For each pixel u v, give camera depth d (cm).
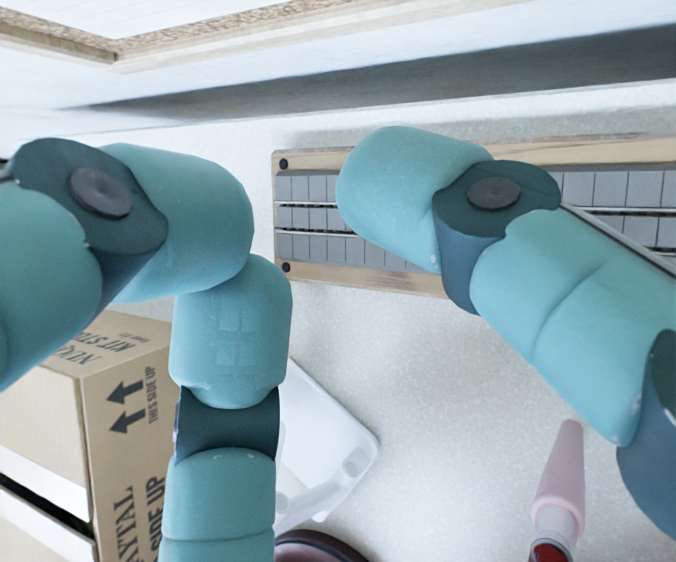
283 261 28.9
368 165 7.5
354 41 24.3
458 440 26.4
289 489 33.4
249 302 7.8
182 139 33.5
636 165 19.0
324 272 27.5
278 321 8.2
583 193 19.9
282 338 8.3
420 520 28.4
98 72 30.9
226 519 7.2
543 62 28.7
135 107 45.1
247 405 7.9
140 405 30.5
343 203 8.0
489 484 25.8
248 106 44.8
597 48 25.7
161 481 32.5
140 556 31.5
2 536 34.6
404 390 27.6
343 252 26.2
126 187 5.5
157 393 31.6
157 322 37.0
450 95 39.5
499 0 14.9
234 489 7.4
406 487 28.5
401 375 27.6
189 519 7.2
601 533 23.3
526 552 25.4
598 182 19.5
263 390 8.1
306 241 27.3
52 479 29.5
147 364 30.7
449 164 6.7
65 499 29.0
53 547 30.8
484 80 33.7
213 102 42.5
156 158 6.0
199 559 7.0
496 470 25.5
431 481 27.6
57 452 28.7
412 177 6.9
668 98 19.4
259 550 7.4
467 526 26.9
